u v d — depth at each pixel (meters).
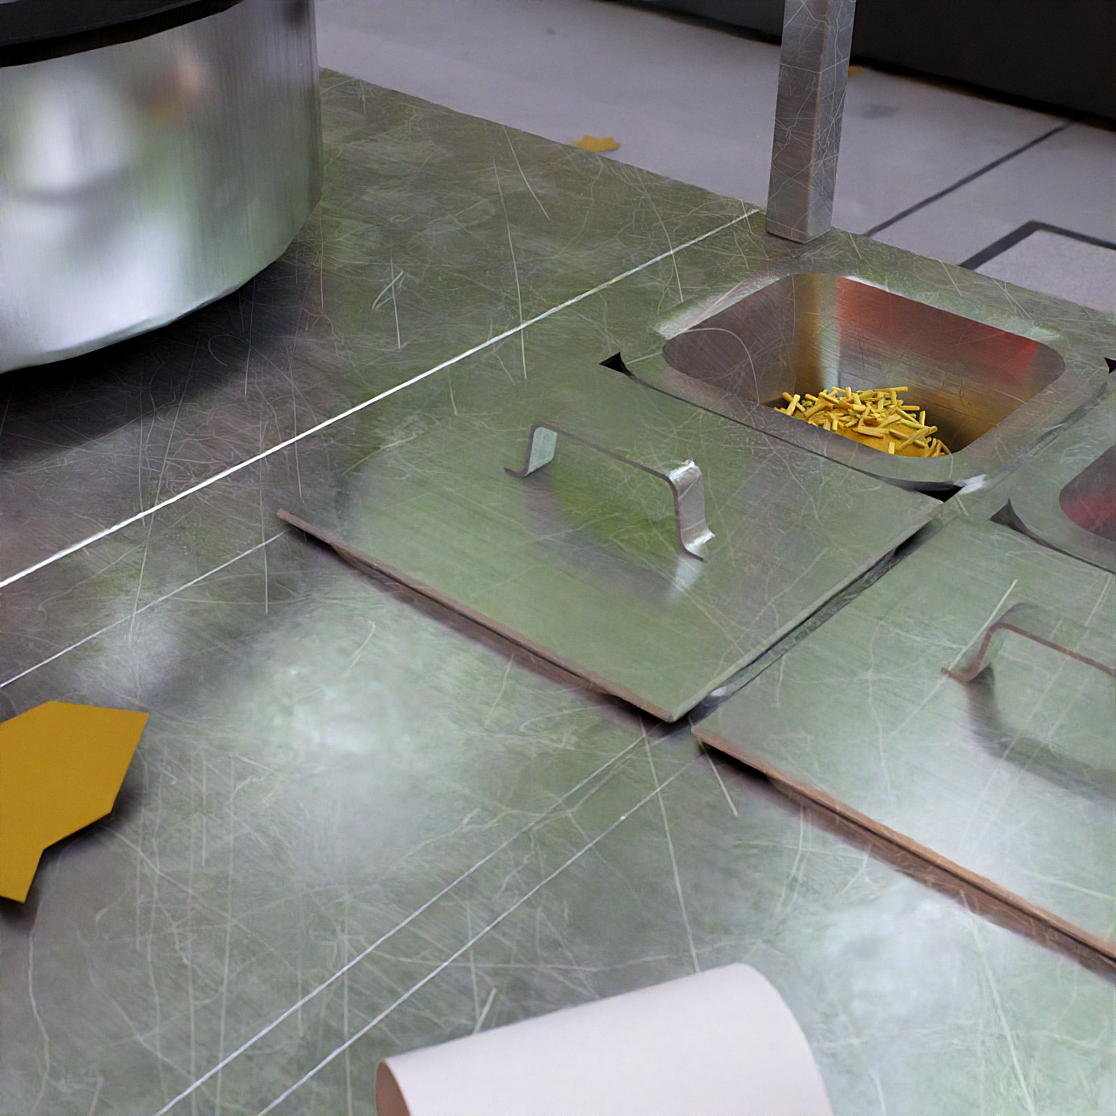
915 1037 0.424
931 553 0.592
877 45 3.851
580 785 0.500
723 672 0.534
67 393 0.691
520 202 0.866
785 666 0.537
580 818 0.488
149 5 0.616
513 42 4.028
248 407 0.684
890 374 0.792
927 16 3.742
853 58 3.974
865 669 0.537
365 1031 0.422
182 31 0.644
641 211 0.859
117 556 0.594
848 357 0.804
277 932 0.449
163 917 0.453
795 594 0.570
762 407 0.685
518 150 0.927
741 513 0.611
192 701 0.528
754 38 4.088
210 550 0.598
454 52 3.958
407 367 0.715
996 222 3.177
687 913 0.458
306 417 0.678
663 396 0.683
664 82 3.807
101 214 0.647
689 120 3.605
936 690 0.528
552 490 0.622
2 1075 0.409
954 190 3.305
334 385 0.701
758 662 0.548
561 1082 0.333
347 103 0.984
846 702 0.523
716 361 0.767
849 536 0.600
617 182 0.891
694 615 0.559
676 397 0.692
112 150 0.639
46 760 0.493
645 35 4.092
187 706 0.526
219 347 0.727
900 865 0.474
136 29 0.632
